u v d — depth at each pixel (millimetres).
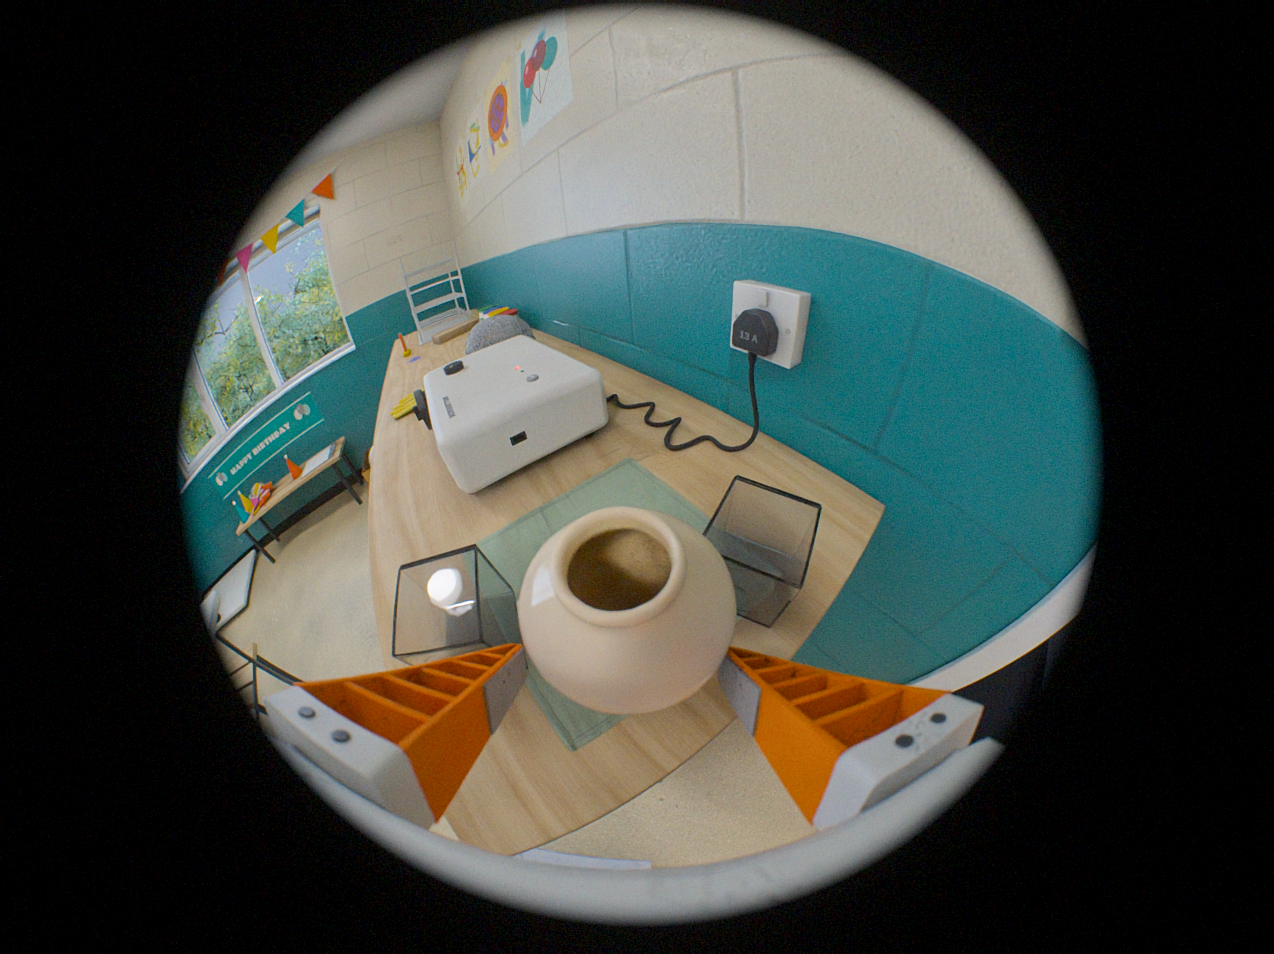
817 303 270
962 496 210
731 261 324
